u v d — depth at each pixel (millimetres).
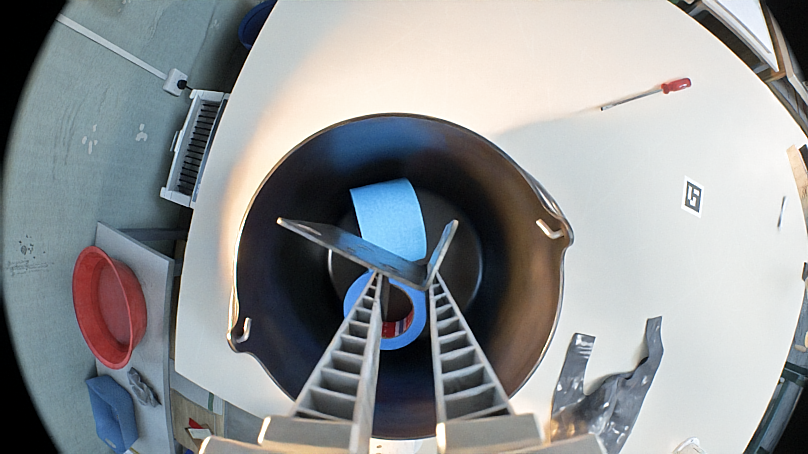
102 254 616
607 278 523
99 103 610
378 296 151
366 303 152
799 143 496
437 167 417
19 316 385
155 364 734
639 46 513
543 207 303
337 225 524
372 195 413
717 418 518
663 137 516
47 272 520
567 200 523
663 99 514
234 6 1057
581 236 523
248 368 540
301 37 529
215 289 539
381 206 405
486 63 523
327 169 375
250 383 540
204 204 537
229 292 538
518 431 74
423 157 396
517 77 522
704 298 517
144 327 710
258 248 347
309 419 82
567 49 518
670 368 521
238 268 315
